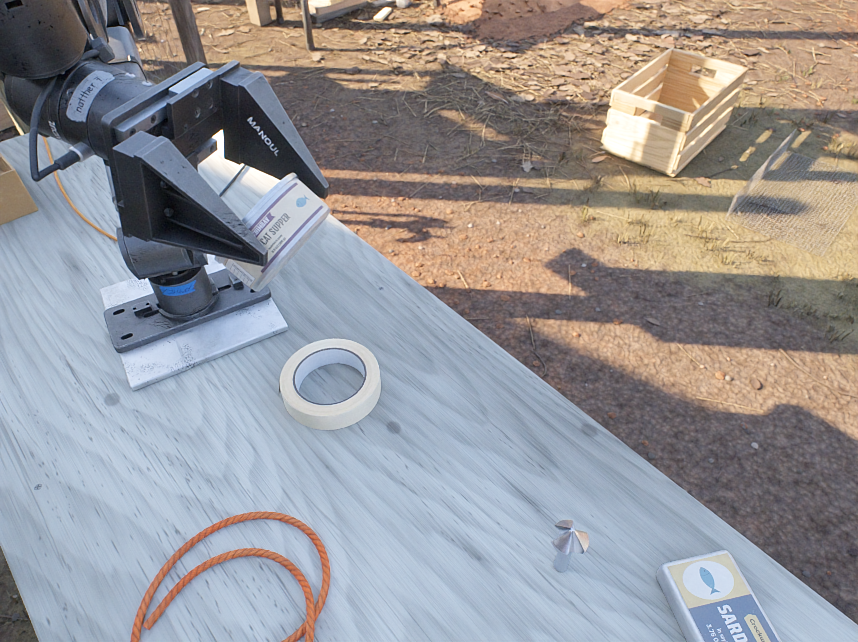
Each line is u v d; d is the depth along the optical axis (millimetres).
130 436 659
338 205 2365
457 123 2786
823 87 2959
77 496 612
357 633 521
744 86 2982
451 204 2362
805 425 1655
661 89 2795
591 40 3348
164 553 571
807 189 2387
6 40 368
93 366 726
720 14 3591
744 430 1642
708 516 589
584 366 1801
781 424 1657
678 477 1551
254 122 454
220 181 989
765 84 2993
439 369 716
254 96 442
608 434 652
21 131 1656
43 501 609
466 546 571
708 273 2072
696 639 496
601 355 1830
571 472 622
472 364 721
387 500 603
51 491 616
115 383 708
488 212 2323
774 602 535
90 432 663
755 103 2865
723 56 3201
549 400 684
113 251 871
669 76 2739
